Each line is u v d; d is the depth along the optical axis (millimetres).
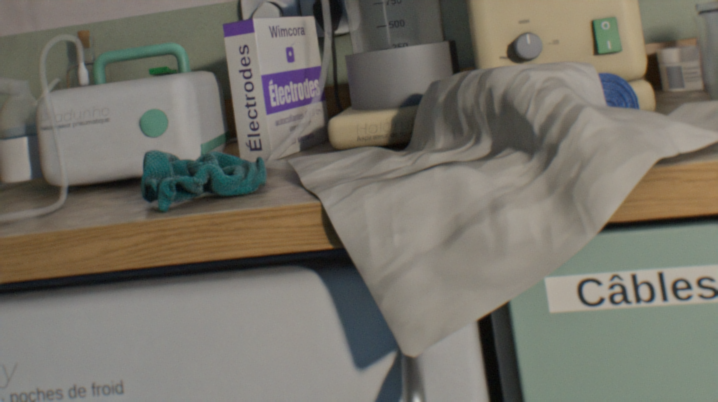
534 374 502
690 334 488
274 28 786
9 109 1086
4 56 1089
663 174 474
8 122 1086
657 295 491
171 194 552
